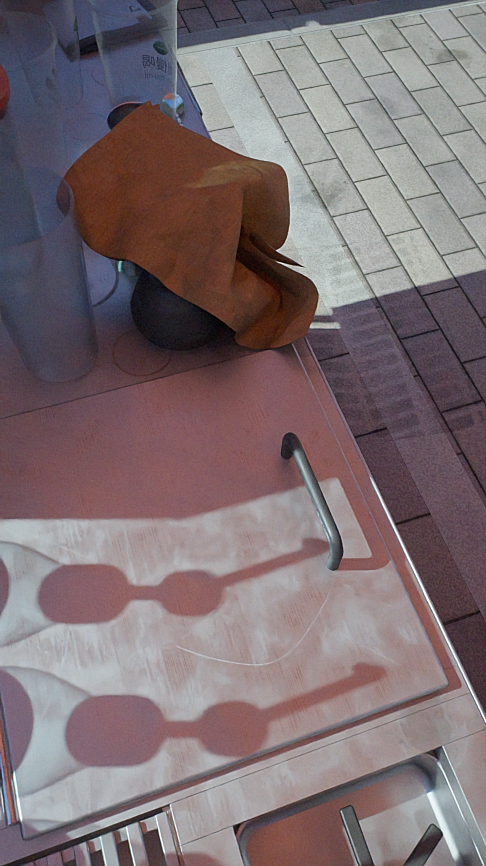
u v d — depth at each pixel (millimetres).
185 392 616
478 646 1398
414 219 1995
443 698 503
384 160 2118
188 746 474
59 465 577
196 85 2280
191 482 572
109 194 620
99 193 614
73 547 542
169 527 552
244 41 2404
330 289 1856
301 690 493
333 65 2351
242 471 578
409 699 493
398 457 1609
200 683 494
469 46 2422
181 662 501
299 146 2141
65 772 464
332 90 2283
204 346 655
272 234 678
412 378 1719
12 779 463
